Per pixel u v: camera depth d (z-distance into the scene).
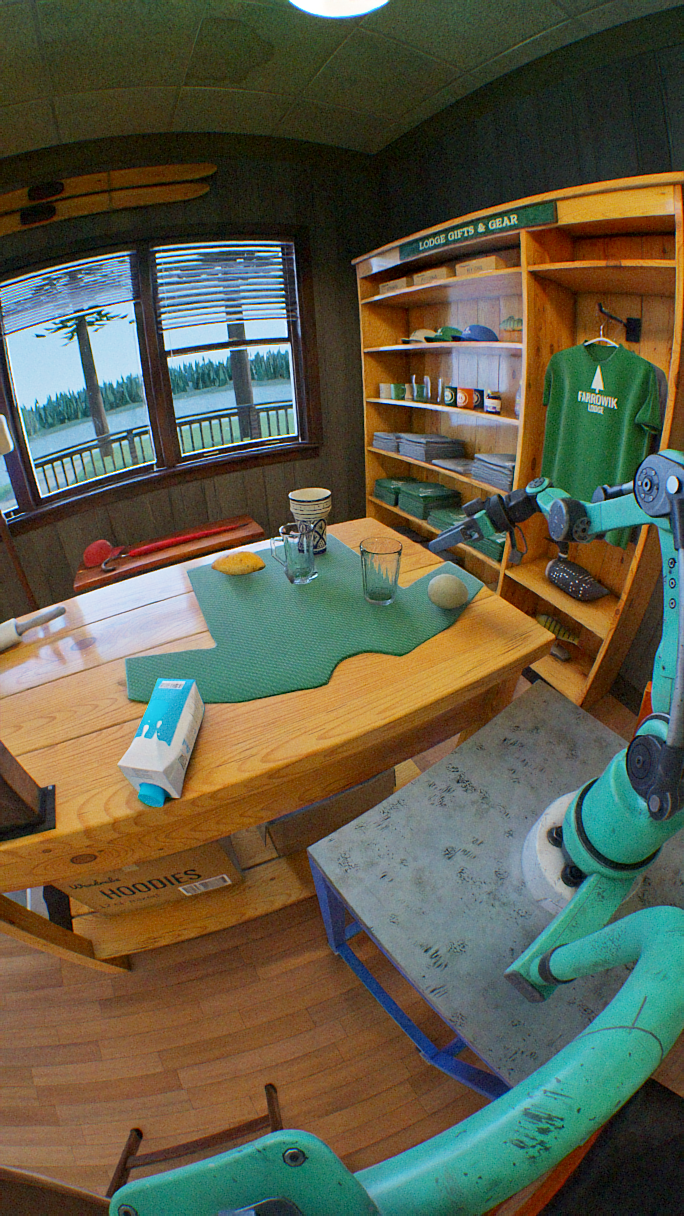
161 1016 0.689
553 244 0.821
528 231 0.766
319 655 0.590
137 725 0.495
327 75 0.576
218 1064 0.587
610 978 0.209
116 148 0.834
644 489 0.206
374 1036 0.655
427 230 1.086
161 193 1.115
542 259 0.853
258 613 0.693
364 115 0.879
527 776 0.431
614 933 0.123
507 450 1.724
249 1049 0.631
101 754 0.453
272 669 0.572
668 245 0.535
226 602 0.730
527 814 0.388
